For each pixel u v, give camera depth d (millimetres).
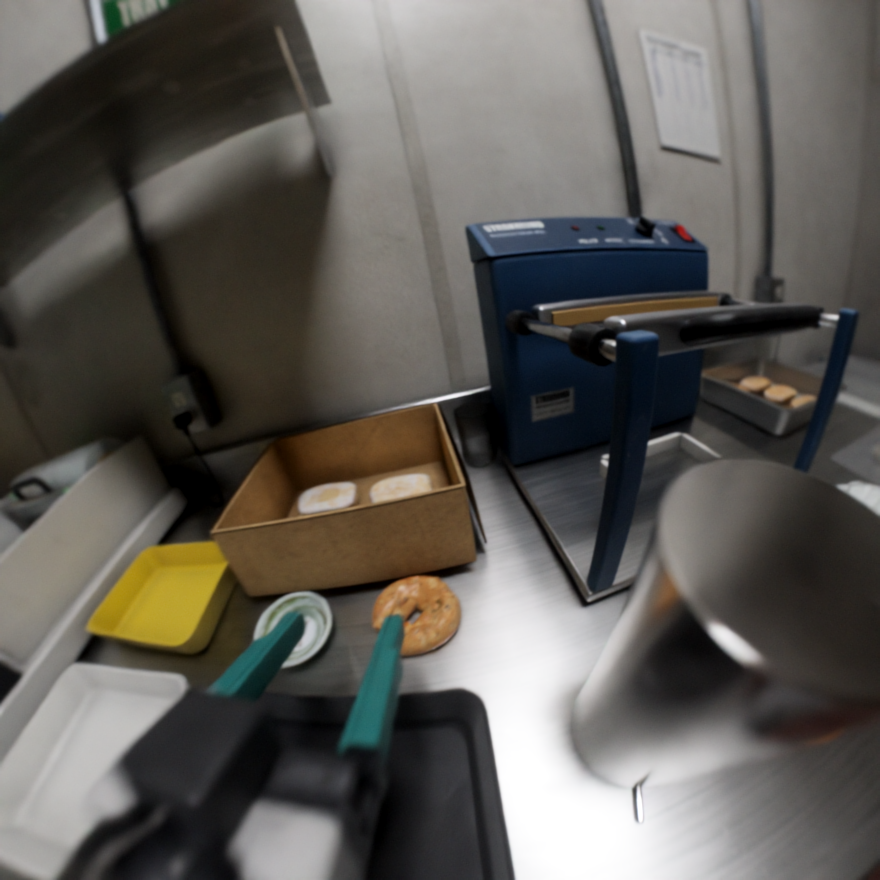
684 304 321
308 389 570
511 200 459
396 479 507
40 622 200
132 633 275
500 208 465
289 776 53
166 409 543
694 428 436
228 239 430
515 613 276
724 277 543
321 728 191
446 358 576
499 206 463
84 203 277
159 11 99
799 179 414
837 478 252
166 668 239
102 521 356
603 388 418
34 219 231
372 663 123
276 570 308
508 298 352
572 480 405
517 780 140
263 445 580
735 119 361
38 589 213
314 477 541
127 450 447
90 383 483
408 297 521
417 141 399
